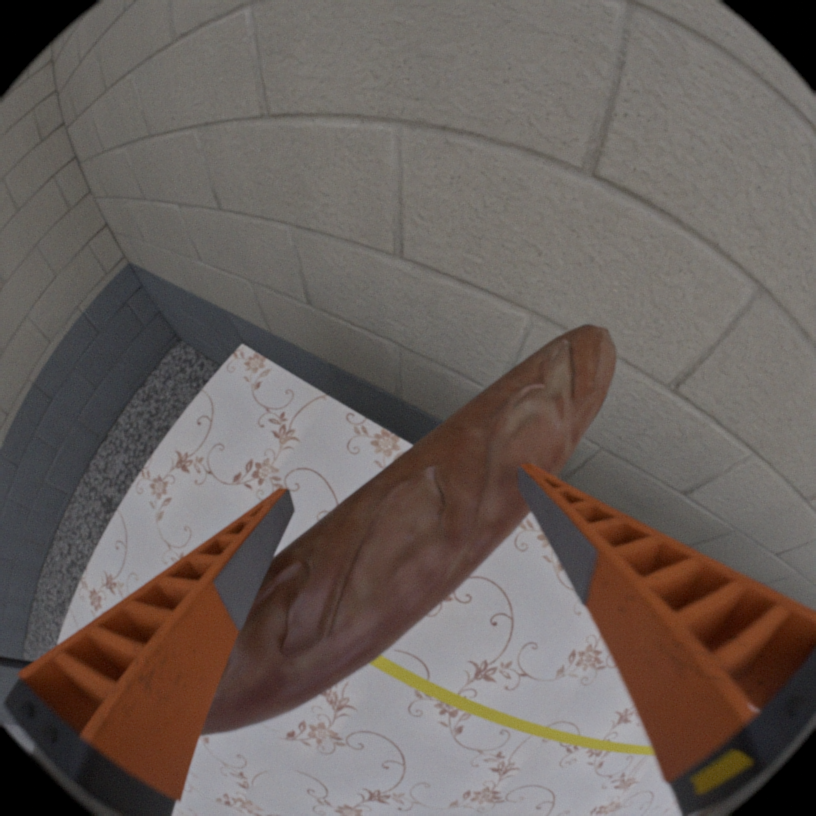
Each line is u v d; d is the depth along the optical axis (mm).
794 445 259
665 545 58
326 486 428
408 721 295
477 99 222
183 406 1479
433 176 322
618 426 482
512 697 307
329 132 319
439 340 562
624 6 66
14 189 349
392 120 280
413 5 144
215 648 58
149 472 425
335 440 455
